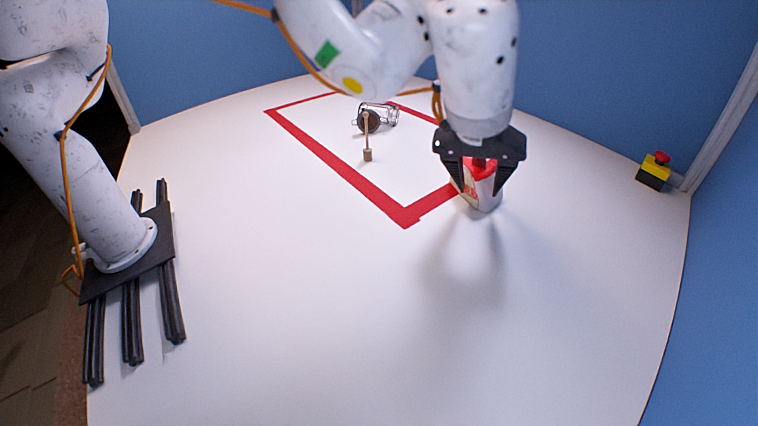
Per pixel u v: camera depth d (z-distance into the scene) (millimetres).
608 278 331
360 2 1174
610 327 276
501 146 297
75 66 231
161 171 607
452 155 344
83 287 302
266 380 255
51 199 241
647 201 462
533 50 696
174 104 964
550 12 598
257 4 948
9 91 155
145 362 256
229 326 302
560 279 339
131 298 302
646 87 494
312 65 1267
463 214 448
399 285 349
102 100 4592
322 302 332
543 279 342
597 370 240
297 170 567
